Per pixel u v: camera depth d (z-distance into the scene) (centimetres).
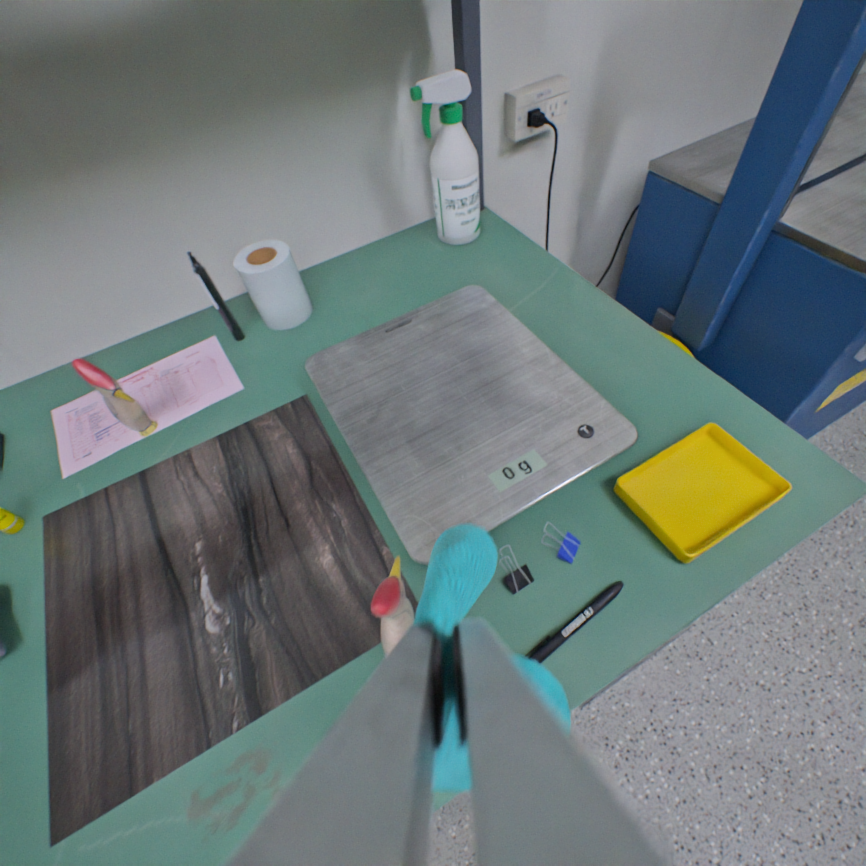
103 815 36.3
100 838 35.4
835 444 143.7
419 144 80.0
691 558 42.2
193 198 68.6
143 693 41.2
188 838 34.9
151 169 63.8
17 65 51.5
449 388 55.3
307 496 51.7
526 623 41.6
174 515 51.9
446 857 96.0
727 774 99.5
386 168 80.0
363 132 74.2
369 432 52.5
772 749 101.3
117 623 45.2
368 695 7.7
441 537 20.5
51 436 61.1
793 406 96.1
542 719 6.4
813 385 90.4
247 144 67.4
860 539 126.0
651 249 109.6
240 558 48.0
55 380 67.7
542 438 49.7
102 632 44.8
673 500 47.0
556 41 79.7
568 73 84.8
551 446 49.0
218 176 68.3
